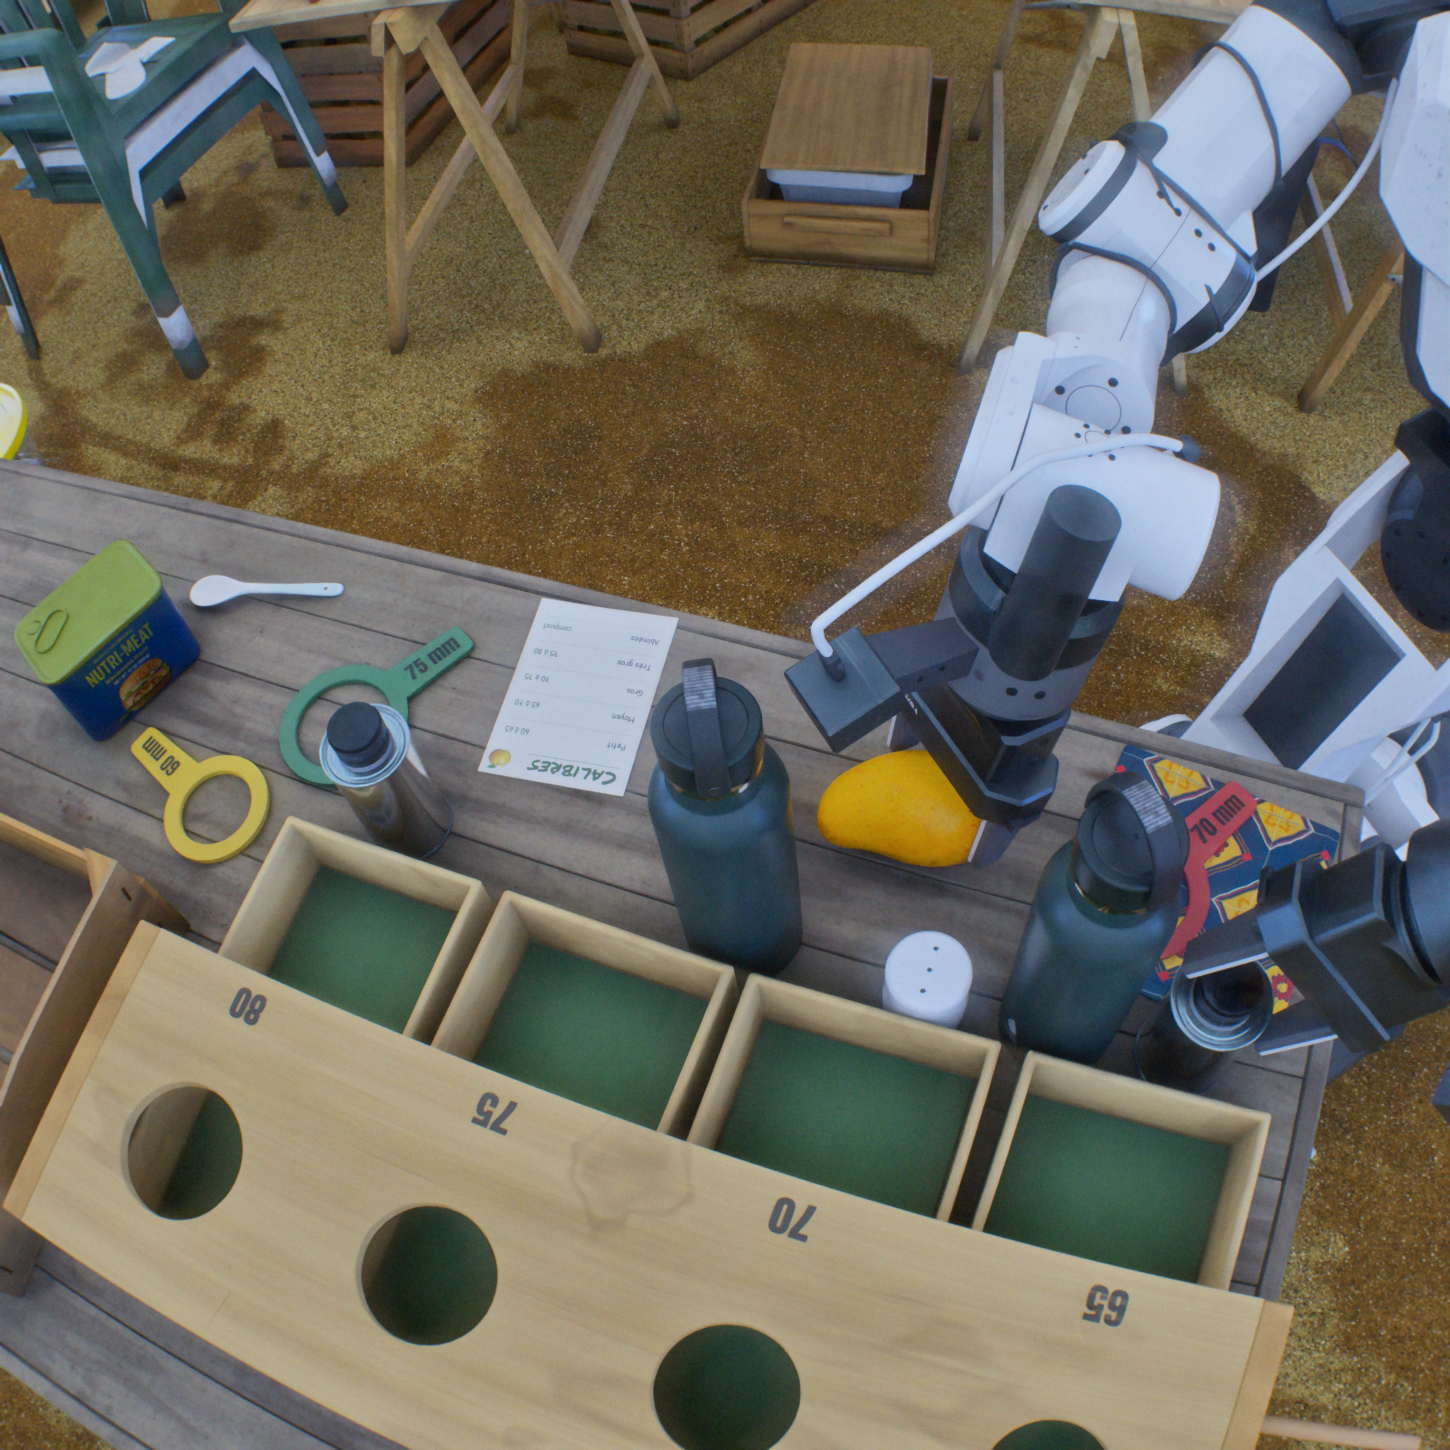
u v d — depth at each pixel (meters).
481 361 2.242
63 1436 1.253
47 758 0.901
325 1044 0.635
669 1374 0.627
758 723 0.579
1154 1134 0.676
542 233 2.033
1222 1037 0.613
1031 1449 0.584
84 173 2.103
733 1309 0.547
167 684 0.922
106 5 2.203
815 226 2.210
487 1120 0.607
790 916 0.716
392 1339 0.546
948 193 2.424
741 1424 0.608
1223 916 0.753
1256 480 1.939
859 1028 0.704
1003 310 2.204
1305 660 0.935
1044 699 0.635
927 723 0.718
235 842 0.839
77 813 0.870
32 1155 0.604
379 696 0.903
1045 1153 0.678
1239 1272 0.631
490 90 2.848
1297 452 1.968
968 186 2.435
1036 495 0.553
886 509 1.959
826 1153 0.691
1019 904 0.774
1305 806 0.789
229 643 0.945
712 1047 0.705
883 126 2.198
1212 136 0.678
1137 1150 0.672
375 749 0.739
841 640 0.607
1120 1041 0.718
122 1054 0.637
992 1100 0.707
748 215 2.240
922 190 2.415
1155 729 1.023
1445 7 0.581
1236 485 1.936
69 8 2.079
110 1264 0.569
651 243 2.396
